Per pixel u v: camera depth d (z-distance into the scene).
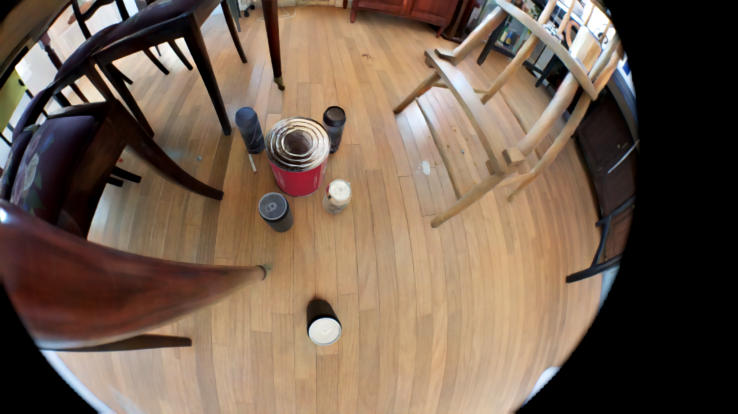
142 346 0.155
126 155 0.629
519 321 0.242
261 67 0.899
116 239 0.444
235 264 0.455
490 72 1.046
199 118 0.725
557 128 0.793
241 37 1.100
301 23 1.201
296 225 0.518
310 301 0.409
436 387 0.201
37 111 0.273
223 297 0.155
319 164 0.419
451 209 0.437
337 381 0.274
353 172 0.604
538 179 0.559
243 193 0.565
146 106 0.783
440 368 0.246
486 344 0.245
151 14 0.329
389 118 0.727
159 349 0.273
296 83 0.828
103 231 0.449
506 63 1.238
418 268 0.441
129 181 0.567
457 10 0.996
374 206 0.545
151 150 0.253
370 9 1.098
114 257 0.056
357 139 0.671
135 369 0.188
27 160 0.087
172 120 0.724
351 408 0.208
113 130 0.175
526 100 0.920
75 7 0.299
